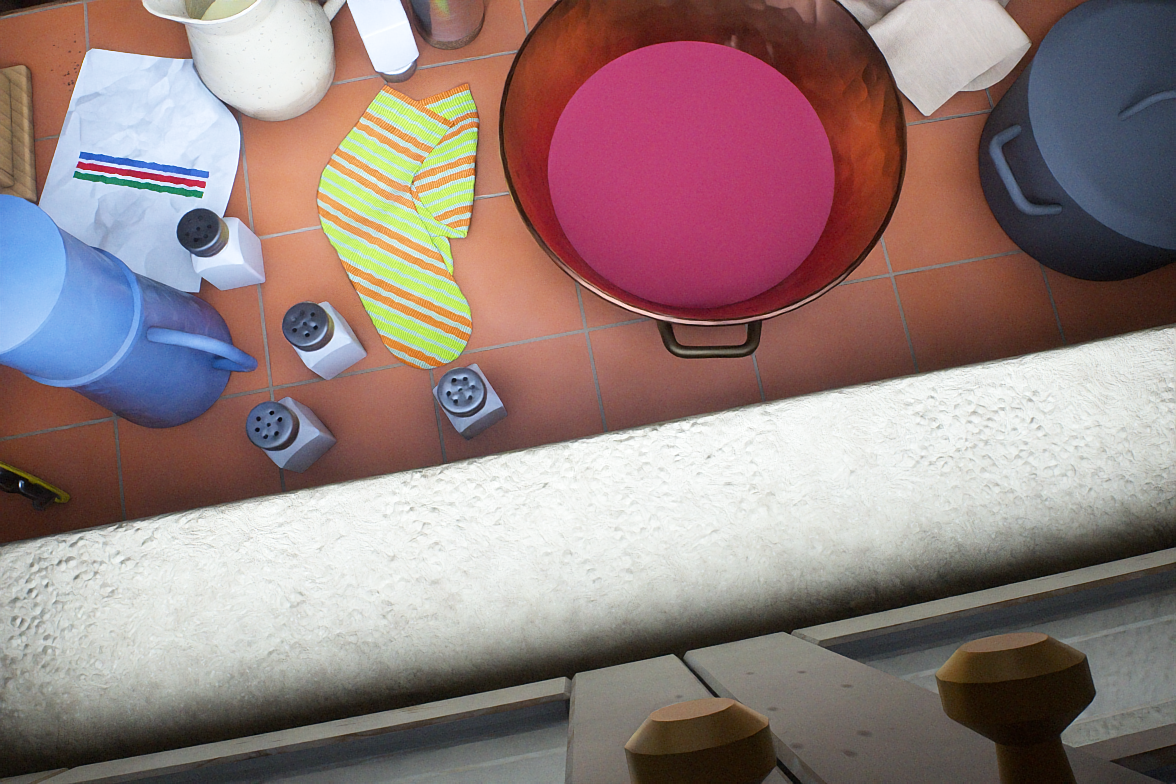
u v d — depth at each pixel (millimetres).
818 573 509
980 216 839
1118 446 524
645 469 520
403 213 819
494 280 823
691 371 808
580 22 774
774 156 813
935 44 832
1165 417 527
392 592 506
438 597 505
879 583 508
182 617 501
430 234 824
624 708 343
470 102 854
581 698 386
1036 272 828
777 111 822
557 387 804
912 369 809
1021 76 778
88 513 780
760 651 420
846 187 788
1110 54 726
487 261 827
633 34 816
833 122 805
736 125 819
